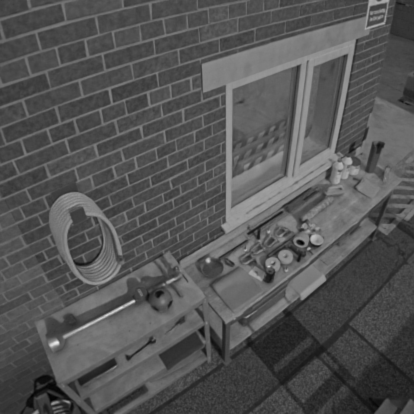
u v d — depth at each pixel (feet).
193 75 5.267
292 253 7.575
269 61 6.114
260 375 7.602
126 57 4.468
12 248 4.685
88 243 5.544
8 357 5.606
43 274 5.272
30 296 5.306
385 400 6.291
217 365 7.879
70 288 5.764
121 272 6.389
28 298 5.282
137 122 5.054
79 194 4.807
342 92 8.185
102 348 5.246
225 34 5.260
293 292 8.812
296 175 8.634
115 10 4.089
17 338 5.527
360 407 6.769
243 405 7.036
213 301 6.710
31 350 5.890
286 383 7.387
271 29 5.790
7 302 5.060
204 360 7.712
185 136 5.758
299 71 6.926
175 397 7.247
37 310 5.521
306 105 7.469
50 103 4.122
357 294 9.218
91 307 5.888
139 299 5.806
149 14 4.371
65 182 4.768
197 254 7.453
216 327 8.128
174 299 6.026
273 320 8.818
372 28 7.761
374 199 8.754
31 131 4.129
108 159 5.042
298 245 7.689
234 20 5.235
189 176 6.260
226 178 7.039
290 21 5.977
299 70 6.916
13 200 4.377
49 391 6.029
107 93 4.547
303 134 7.937
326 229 8.068
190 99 5.452
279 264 7.217
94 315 5.756
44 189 4.606
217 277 7.178
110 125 4.801
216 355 8.099
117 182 5.338
